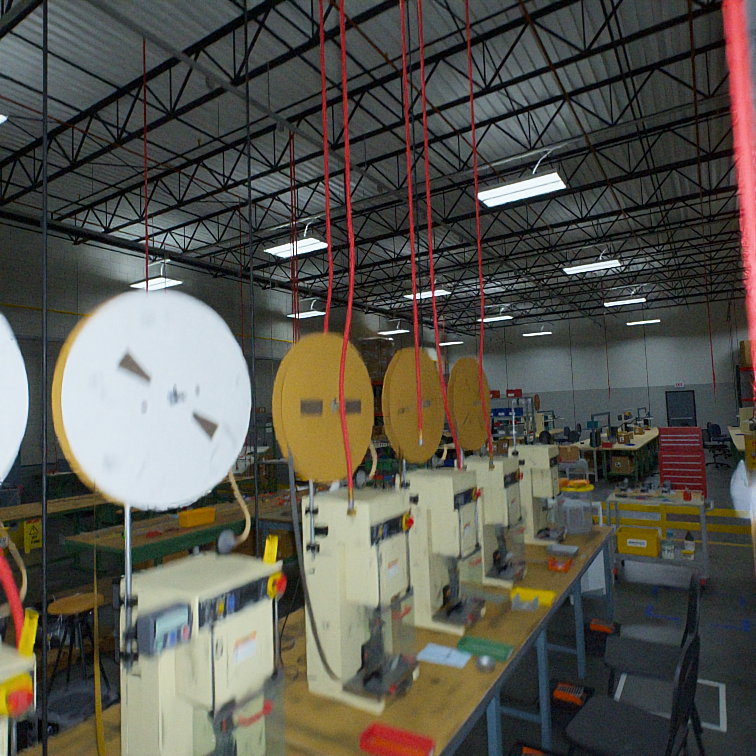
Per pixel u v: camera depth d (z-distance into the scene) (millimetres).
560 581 3234
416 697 1999
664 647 2939
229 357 1680
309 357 2015
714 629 4210
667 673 2660
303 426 1960
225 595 1367
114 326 1361
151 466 1424
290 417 1903
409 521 2144
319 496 2150
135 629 1370
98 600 3519
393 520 2089
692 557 5235
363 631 2130
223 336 1665
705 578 5093
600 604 4821
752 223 623
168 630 1224
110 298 11989
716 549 6414
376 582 1976
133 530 4640
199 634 1350
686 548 5481
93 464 1292
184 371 1533
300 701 2003
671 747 1964
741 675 3502
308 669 2077
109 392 1338
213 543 7569
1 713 934
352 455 2211
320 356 2073
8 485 8140
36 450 10479
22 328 10409
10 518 5471
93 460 1292
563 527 4146
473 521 2773
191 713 1434
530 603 2802
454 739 1756
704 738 2870
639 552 5480
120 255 12263
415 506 2681
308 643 2081
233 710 1342
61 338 10761
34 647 4031
